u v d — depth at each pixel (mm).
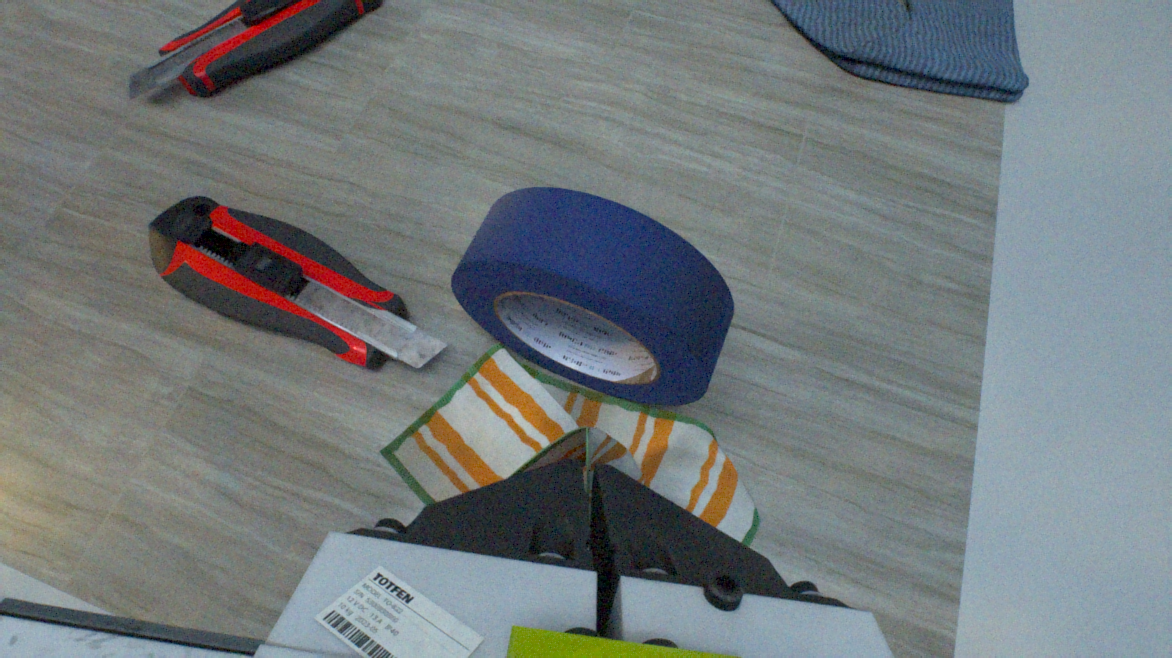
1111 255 357
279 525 286
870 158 379
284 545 283
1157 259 357
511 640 67
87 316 325
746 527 276
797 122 389
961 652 273
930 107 397
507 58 403
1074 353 332
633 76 400
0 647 75
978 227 362
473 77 396
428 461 297
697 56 408
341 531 286
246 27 382
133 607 271
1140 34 432
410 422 307
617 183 367
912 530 293
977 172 377
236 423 305
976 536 293
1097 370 329
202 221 323
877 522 294
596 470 154
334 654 73
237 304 306
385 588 82
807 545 289
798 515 294
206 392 310
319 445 301
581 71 400
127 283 333
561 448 202
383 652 74
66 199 353
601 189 365
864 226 360
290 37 380
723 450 306
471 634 78
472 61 402
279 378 314
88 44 400
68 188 356
